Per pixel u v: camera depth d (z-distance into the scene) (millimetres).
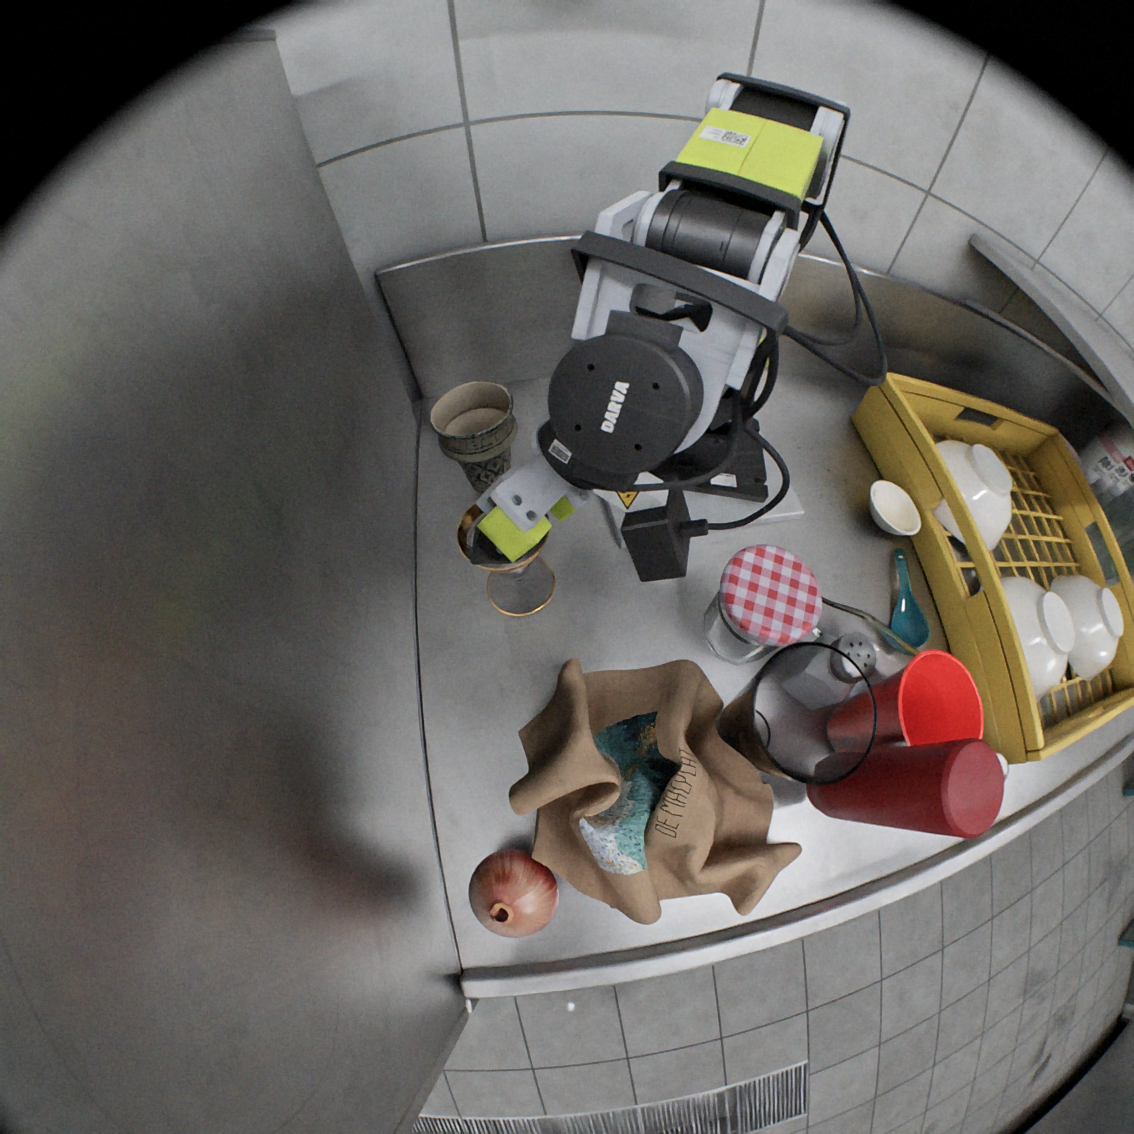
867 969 1079
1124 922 1006
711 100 85
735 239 116
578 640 401
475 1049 1025
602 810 307
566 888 354
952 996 1030
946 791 169
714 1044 1036
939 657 267
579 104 142
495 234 279
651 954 326
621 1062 1023
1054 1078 813
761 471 419
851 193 209
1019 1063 895
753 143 95
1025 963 1032
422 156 171
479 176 208
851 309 365
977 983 1034
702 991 1079
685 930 346
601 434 151
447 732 382
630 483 172
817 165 111
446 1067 1004
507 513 205
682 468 417
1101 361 145
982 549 327
